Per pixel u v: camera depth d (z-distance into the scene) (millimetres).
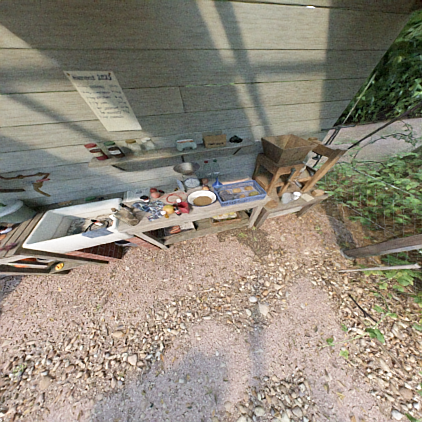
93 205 1179
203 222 1764
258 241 1757
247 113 983
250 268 1525
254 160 1427
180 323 1202
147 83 708
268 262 1572
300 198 1526
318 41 747
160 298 1328
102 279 1470
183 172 1172
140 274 1499
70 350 1095
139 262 1595
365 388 934
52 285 1435
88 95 685
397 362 999
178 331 1165
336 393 922
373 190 1779
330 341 880
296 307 1260
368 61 902
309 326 1165
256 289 1384
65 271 1495
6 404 926
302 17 656
